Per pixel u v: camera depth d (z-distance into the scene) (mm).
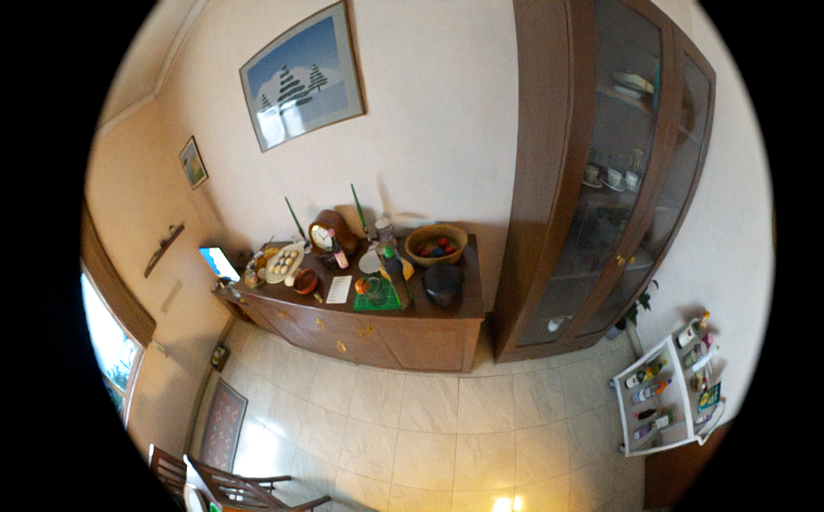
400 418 1070
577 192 434
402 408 1124
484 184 895
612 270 592
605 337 1168
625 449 403
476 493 616
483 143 779
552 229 516
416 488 683
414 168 881
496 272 1244
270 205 1073
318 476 676
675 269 647
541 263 601
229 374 1152
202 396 820
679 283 593
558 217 489
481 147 790
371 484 694
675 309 597
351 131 786
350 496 600
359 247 1086
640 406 555
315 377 1291
